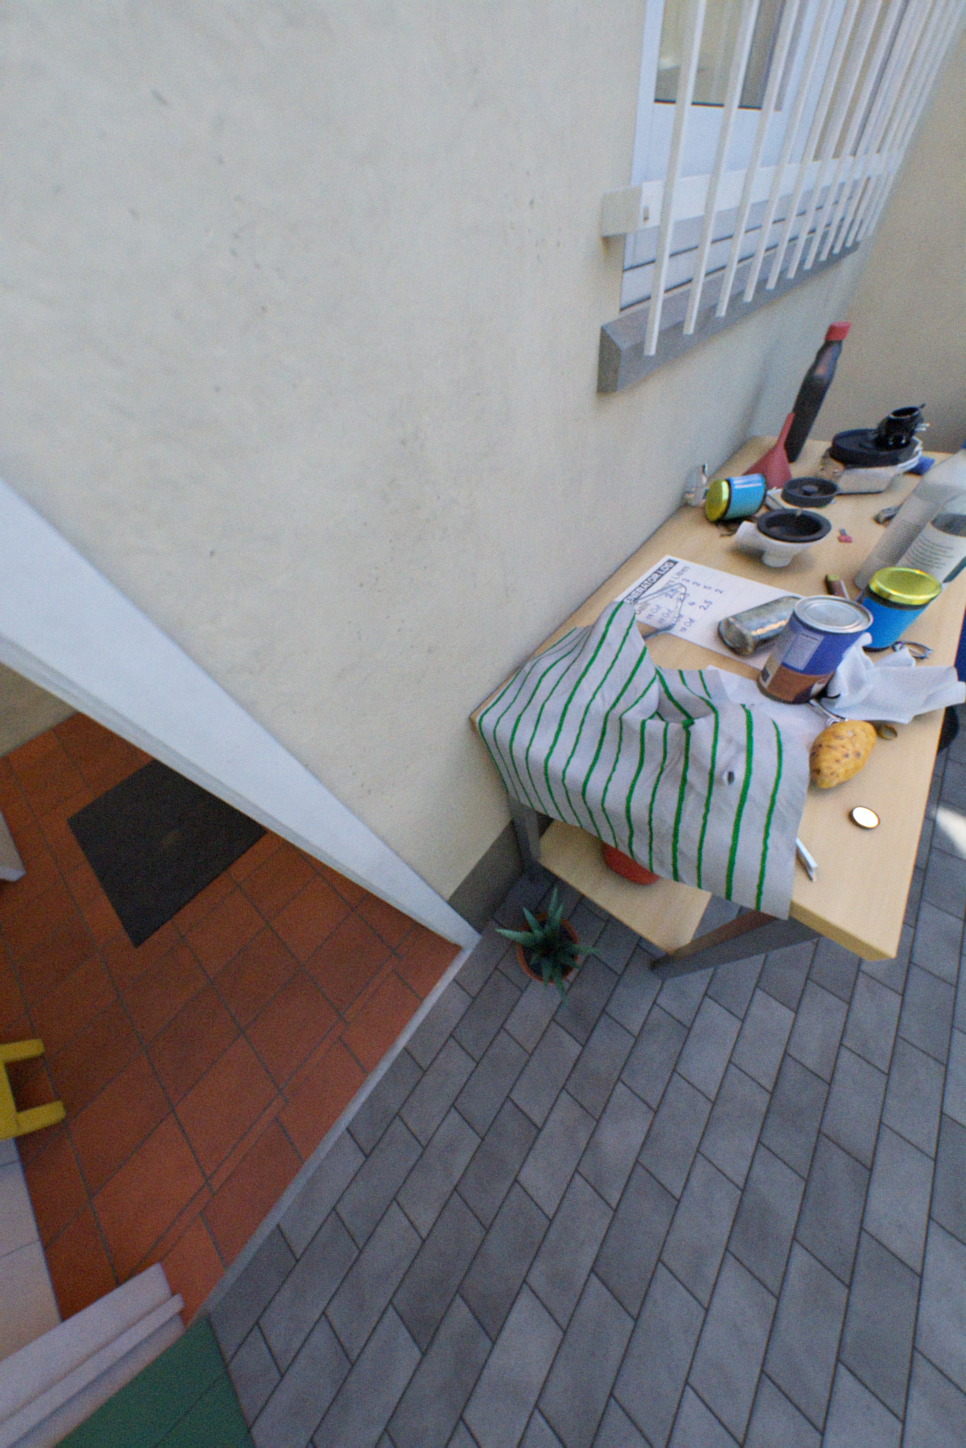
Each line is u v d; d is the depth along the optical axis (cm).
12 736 191.6
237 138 17.5
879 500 78.5
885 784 42.7
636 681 49.2
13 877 141.3
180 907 129.9
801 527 67.2
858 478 78.2
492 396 34.4
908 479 82.5
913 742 45.4
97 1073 105.2
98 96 14.6
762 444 101.2
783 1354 69.8
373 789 46.1
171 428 19.9
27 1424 56.6
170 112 15.9
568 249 33.8
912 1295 72.0
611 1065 95.6
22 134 13.8
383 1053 101.5
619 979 106.3
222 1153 93.2
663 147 41.0
